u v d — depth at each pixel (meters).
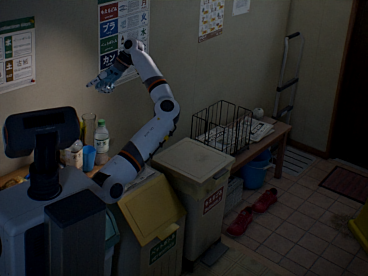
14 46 2.094
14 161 2.254
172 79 3.026
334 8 3.795
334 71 3.906
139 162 1.676
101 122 2.278
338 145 4.106
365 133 3.959
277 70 4.135
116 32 2.542
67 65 2.347
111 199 1.608
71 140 1.404
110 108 2.658
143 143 1.700
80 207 1.331
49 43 2.232
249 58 3.711
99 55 2.490
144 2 2.648
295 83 4.020
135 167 1.666
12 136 1.339
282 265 2.986
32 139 1.351
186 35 3.021
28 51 2.154
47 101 2.310
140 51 1.929
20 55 2.128
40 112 1.387
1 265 1.400
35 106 2.264
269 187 3.705
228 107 3.655
